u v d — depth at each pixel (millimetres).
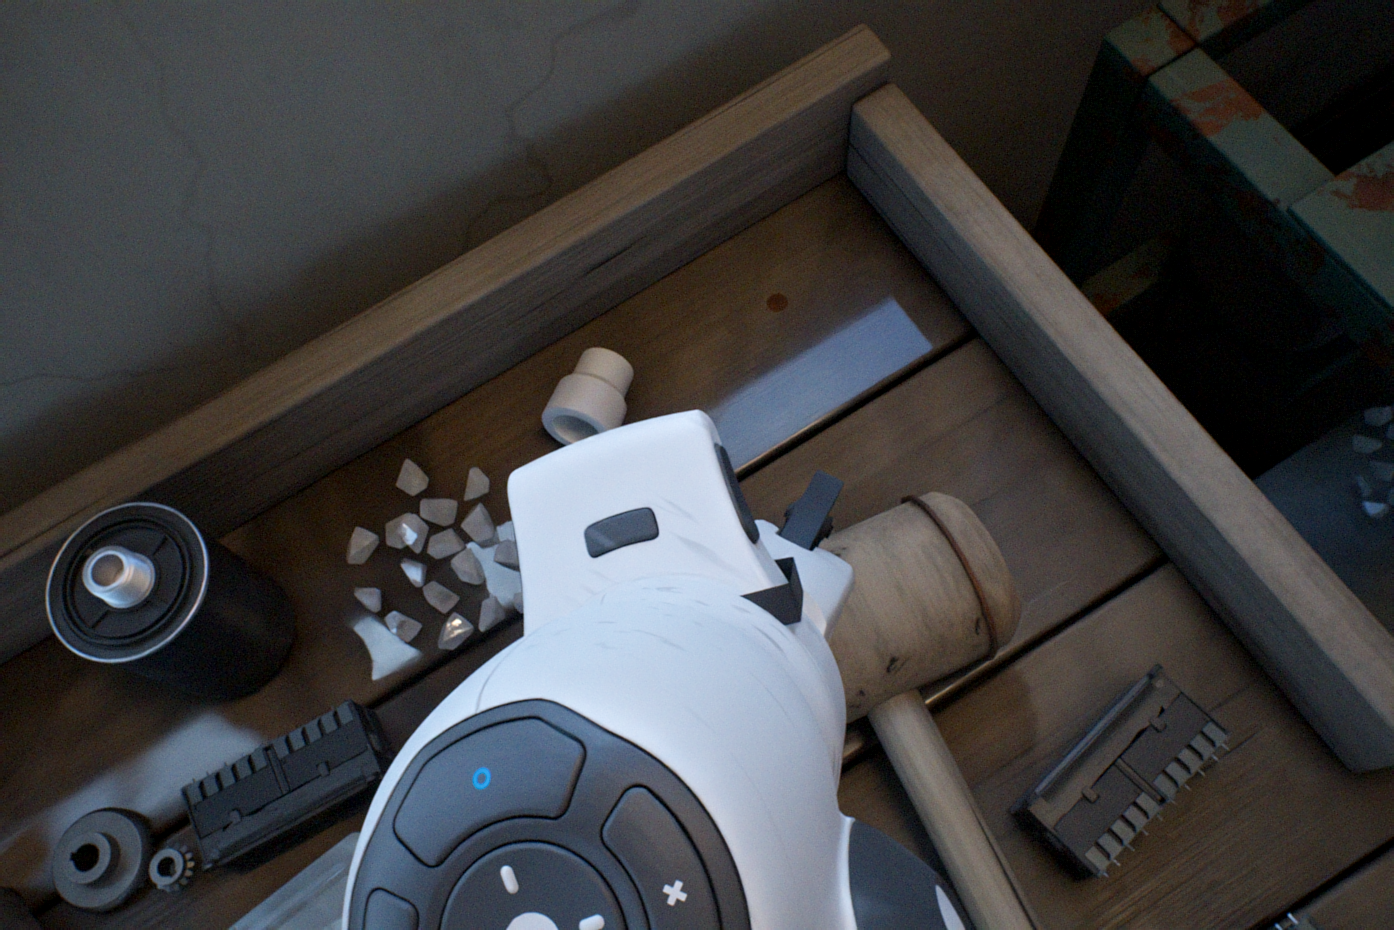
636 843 184
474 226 730
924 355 702
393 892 194
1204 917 579
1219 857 588
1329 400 1453
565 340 730
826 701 298
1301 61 1279
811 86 670
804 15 739
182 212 597
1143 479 617
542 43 635
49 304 599
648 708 199
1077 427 652
